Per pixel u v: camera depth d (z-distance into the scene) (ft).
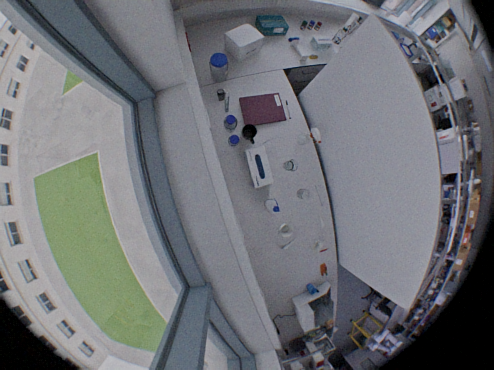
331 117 2.759
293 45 3.999
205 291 1.730
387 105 1.393
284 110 3.570
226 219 2.287
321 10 3.992
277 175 3.267
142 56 1.753
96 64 1.343
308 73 4.376
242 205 3.132
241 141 3.408
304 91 3.470
